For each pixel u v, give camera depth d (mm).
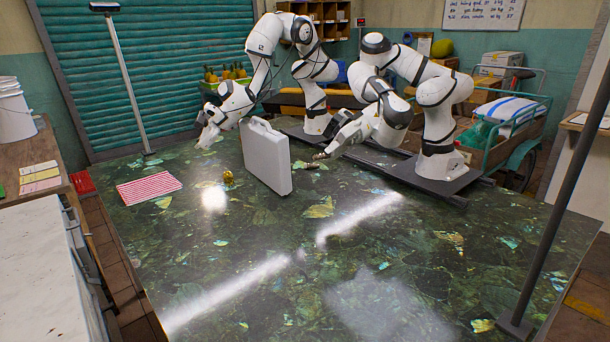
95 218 2677
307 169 1451
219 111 1240
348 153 1524
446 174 1247
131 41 3339
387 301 776
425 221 1064
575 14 3320
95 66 3215
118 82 3385
